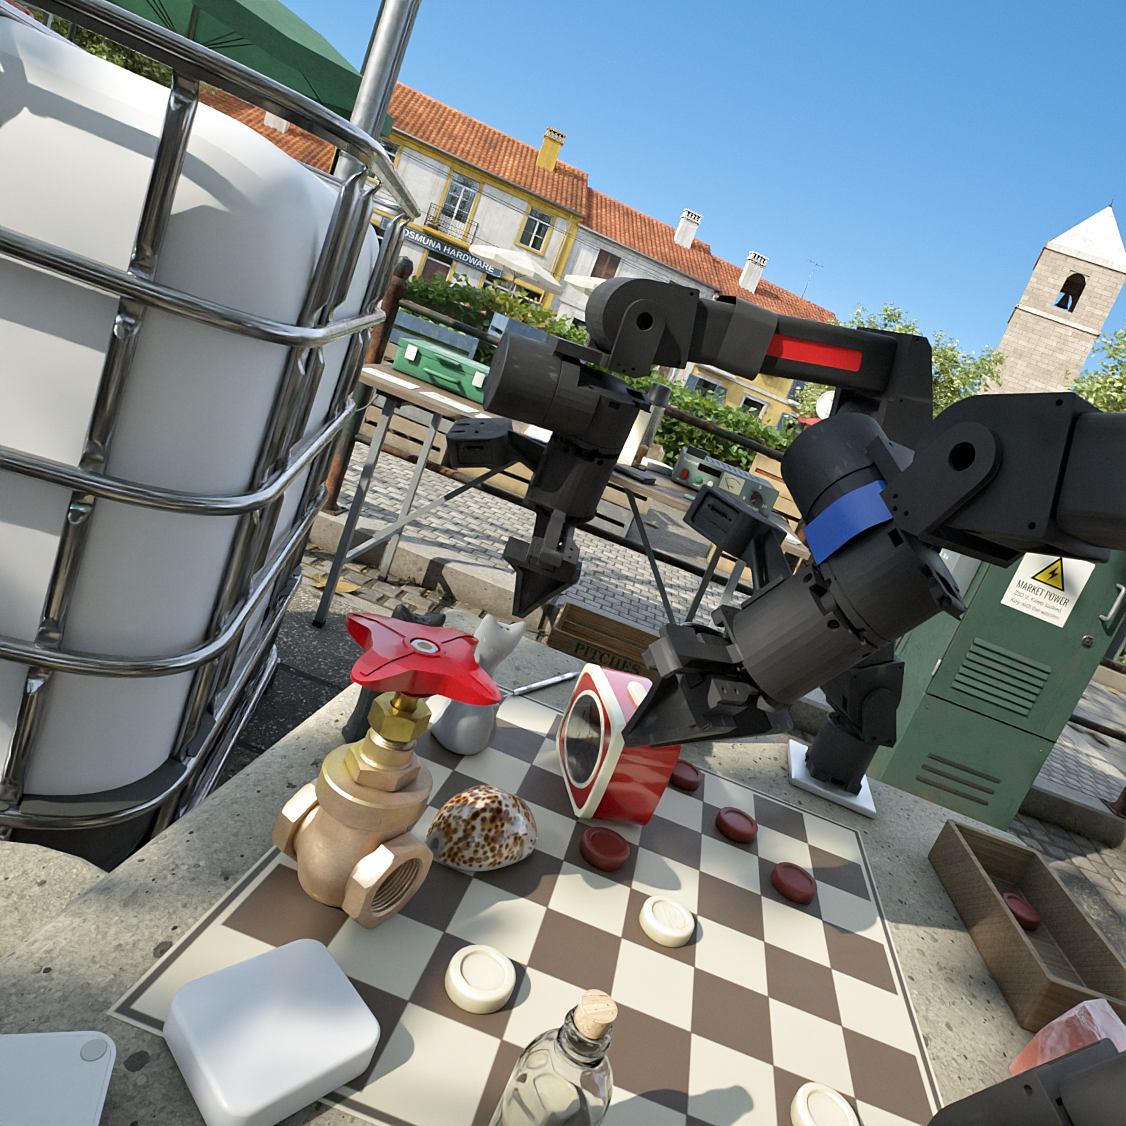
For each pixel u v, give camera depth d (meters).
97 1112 0.264
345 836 0.395
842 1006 0.489
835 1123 0.391
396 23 2.231
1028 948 0.558
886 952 0.561
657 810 0.626
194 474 0.865
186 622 0.944
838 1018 0.477
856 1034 0.470
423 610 2.649
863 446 0.398
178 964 0.346
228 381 0.851
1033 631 2.174
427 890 0.447
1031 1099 0.257
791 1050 0.438
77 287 0.761
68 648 0.860
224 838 0.425
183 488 0.863
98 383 0.774
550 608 2.888
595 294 0.587
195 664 0.926
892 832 0.751
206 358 0.824
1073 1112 0.251
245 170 0.802
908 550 0.356
